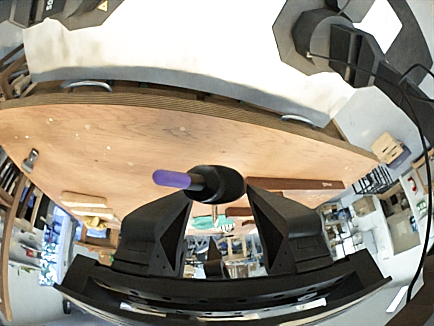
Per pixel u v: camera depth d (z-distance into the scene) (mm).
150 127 270
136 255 60
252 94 391
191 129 285
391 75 117
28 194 407
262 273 8431
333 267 53
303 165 418
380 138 1446
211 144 323
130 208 591
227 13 224
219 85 364
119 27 208
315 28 183
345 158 406
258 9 216
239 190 101
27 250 1251
